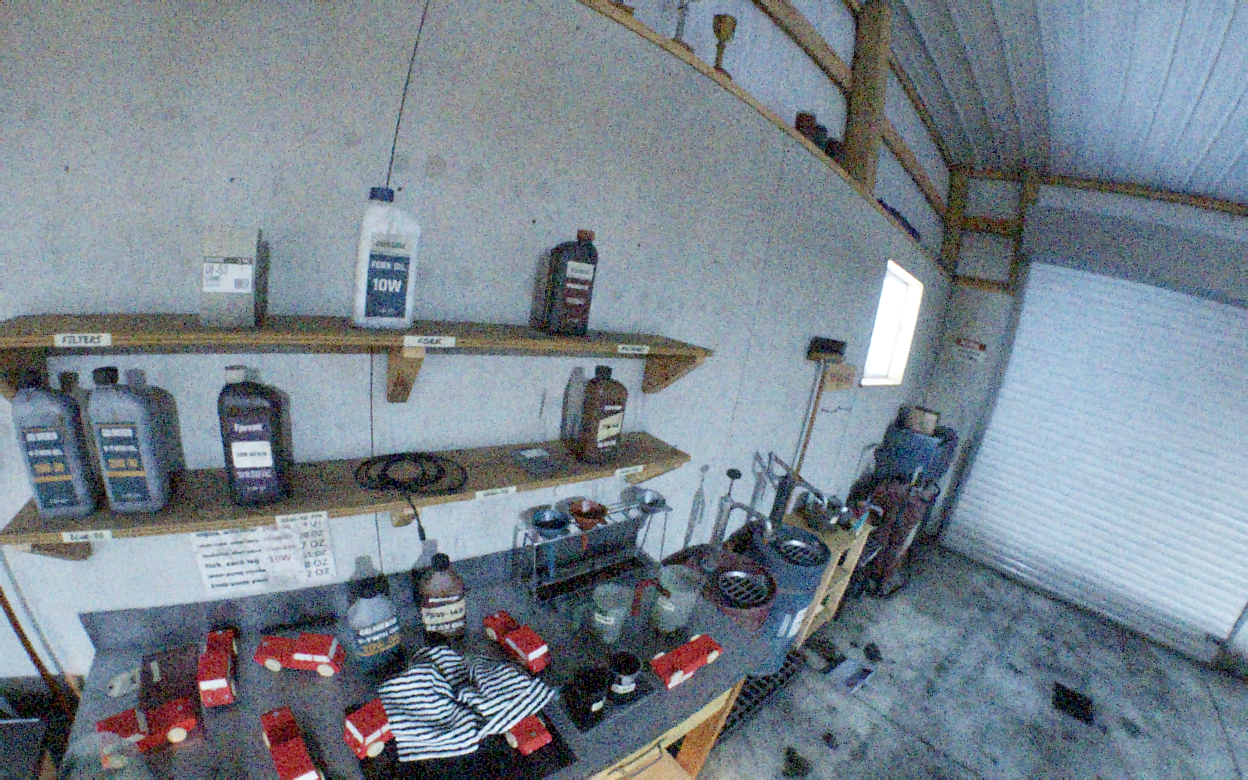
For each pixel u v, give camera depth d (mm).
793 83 1547
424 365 848
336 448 768
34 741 229
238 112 482
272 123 526
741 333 1494
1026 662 1907
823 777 1321
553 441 1105
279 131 538
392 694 641
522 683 741
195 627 611
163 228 462
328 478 696
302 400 702
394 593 924
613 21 845
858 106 1816
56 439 323
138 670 477
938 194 3079
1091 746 1208
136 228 430
